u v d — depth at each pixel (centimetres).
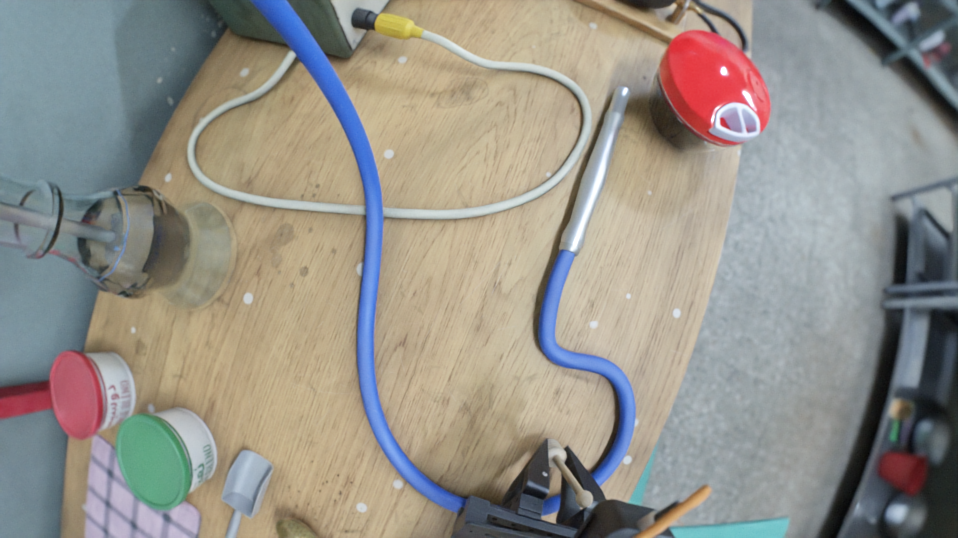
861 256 117.4
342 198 34.0
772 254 116.3
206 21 33.9
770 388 111.6
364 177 29.3
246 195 33.1
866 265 117.0
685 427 110.1
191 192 33.9
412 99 35.1
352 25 30.7
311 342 32.7
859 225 118.8
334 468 31.6
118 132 29.7
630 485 31.8
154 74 30.9
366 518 31.2
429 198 34.1
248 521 30.8
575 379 32.8
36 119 19.6
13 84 16.2
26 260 23.1
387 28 30.0
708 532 45.5
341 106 23.5
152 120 33.8
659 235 34.1
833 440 109.5
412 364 32.7
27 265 23.3
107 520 29.4
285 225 33.7
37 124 19.9
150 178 34.0
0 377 21.7
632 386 32.7
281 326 32.8
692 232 34.2
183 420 29.2
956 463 77.6
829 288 115.6
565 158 34.7
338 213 33.9
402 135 34.7
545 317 31.7
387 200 34.0
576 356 31.5
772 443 109.5
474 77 35.4
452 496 30.6
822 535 105.0
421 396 32.4
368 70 35.4
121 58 25.7
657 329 33.3
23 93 17.4
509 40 35.9
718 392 111.3
